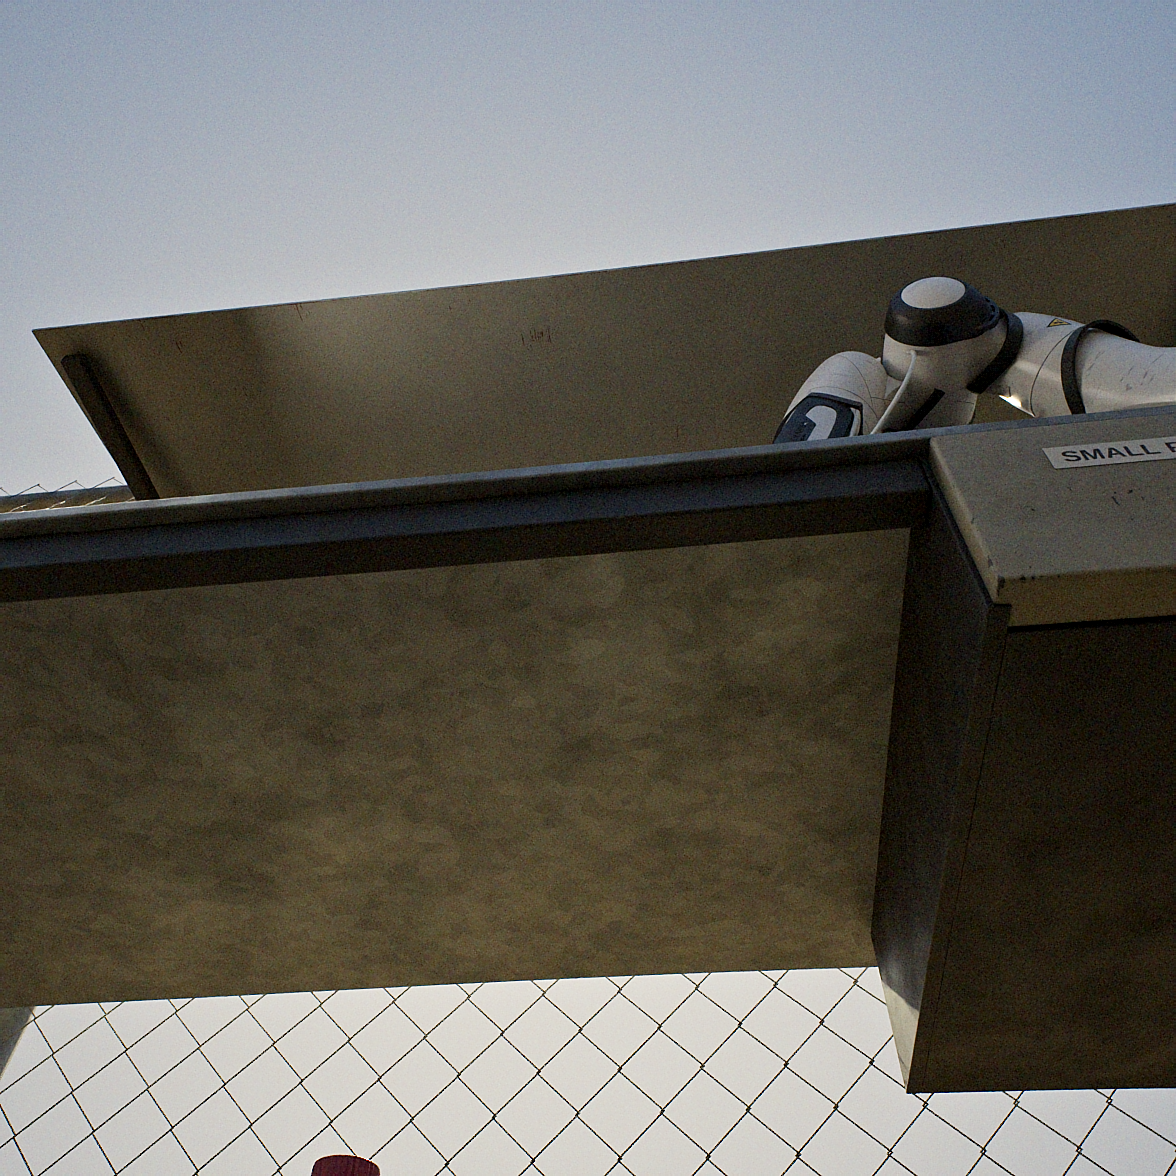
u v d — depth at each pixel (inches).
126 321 54.26
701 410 58.44
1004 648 20.13
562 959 38.74
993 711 21.27
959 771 22.54
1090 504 20.59
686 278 52.06
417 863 34.97
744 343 55.01
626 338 54.77
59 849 34.79
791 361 55.90
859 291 52.64
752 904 36.09
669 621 27.49
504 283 52.32
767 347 55.21
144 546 24.97
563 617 27.49
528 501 24.49
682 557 26.04
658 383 57.01
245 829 33.89
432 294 52.84
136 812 33.40
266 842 34.33
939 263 51.45
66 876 35.81
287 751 31.31
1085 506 20.55
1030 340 43.42
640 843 33.98
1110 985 28.06
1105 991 28.27
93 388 55.88
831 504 23.10
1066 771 22.42
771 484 23.75
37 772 32.18
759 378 56.75
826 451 23.90
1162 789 22.72
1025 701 21.05
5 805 33.29
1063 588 19.19
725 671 28.68
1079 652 20.12
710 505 23.38
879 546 25.68
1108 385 40.45
